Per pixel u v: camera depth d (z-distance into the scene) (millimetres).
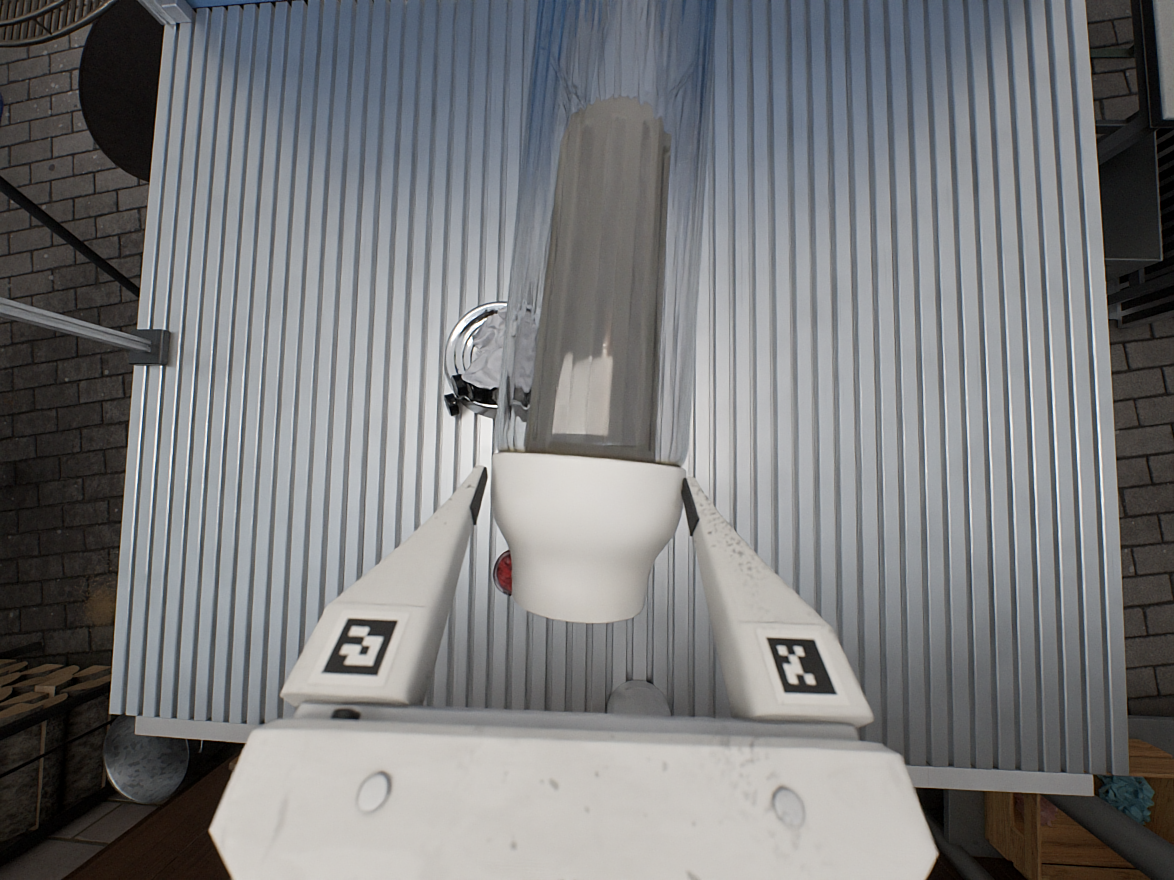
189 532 624
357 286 640
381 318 622
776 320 583
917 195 579
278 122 654
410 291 634
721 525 136
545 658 578
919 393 571
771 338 593
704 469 577
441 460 604
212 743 1166
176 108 667
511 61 631
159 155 664
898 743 540
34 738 1027
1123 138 609
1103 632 536
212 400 640
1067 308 560
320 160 644
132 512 632
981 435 555
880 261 577
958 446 556
